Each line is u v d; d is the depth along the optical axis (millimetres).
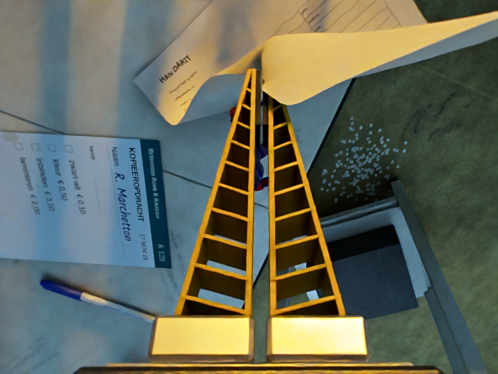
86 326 535
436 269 957
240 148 150
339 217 1295
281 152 152
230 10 347
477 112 1250
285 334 108
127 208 445
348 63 162
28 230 465
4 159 424
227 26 353
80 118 401
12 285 508
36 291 511
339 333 109
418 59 319
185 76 371
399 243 1193
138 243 466
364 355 106
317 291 1293
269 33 354
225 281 123
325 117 388
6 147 417
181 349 105
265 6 344
